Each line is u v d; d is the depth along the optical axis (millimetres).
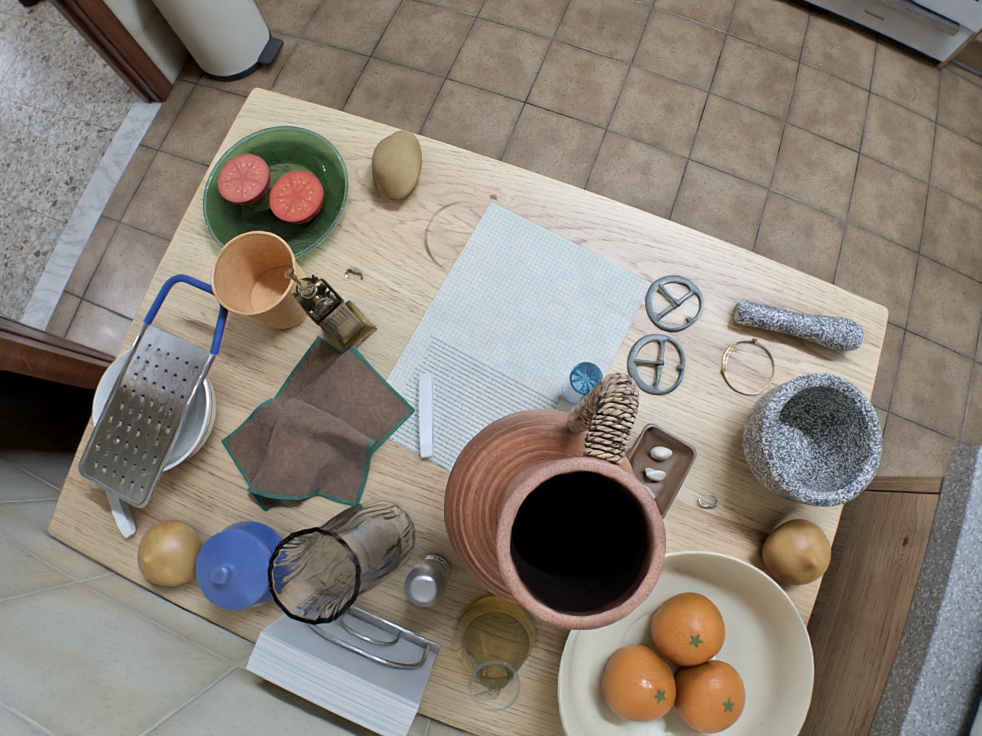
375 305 589
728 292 590
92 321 1369
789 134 1448
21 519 557
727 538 546
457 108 1462
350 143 623
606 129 1450
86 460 504
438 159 618
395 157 566
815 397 517
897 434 1305
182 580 505
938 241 1394
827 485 492
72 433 1034
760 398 517
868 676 459
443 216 606
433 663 524
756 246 1391
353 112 1463
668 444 553
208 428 527
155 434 508
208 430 529
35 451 813
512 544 265
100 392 522
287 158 621
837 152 1439
